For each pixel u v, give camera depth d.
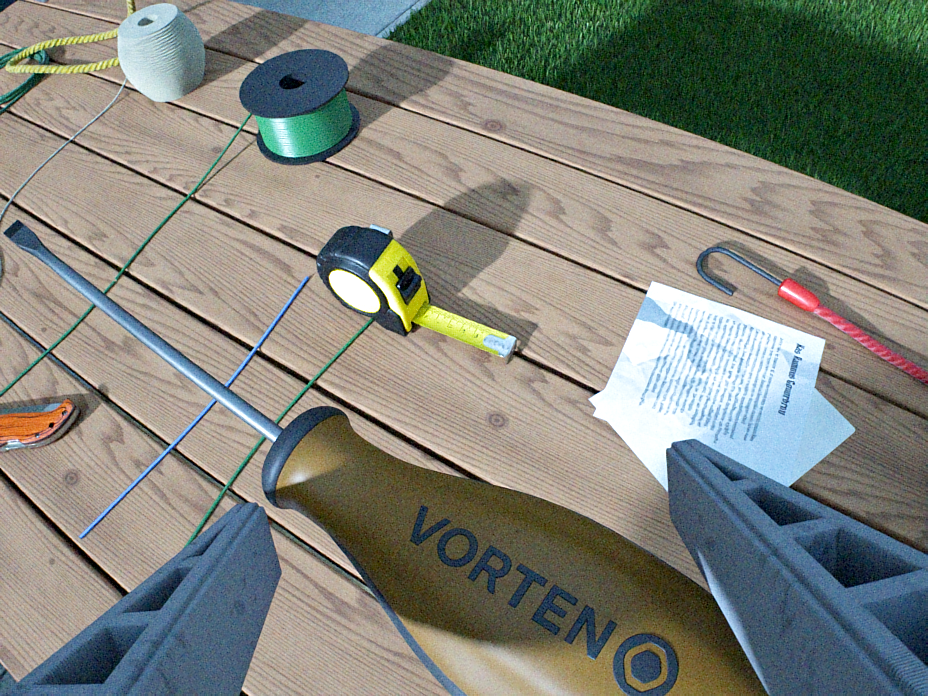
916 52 2.024
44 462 0.462
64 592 0.408
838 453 0.413
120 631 0.072
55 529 0.443
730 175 0.553
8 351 0.523
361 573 0.102
